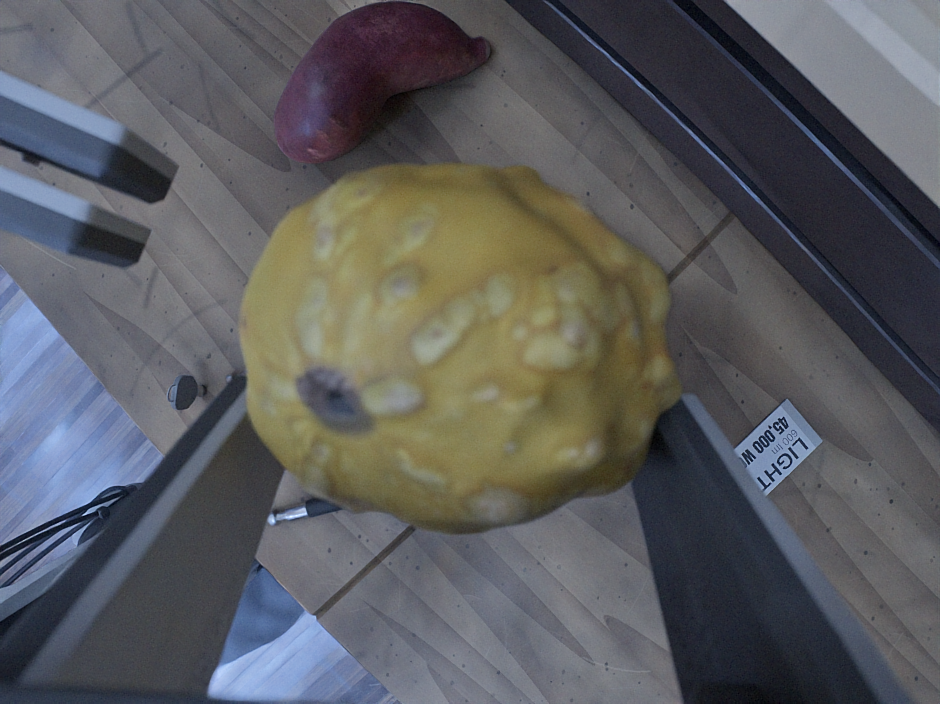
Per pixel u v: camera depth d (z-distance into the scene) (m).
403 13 0.310
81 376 1.277
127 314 0.386
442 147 0.377
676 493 0.076
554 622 0.369
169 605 0.058
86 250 0.076
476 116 0.376
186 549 0.062
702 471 0.071
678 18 0.251
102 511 0.595
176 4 0.388
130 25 0.389
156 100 0.387
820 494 0.362
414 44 0.315
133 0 0.389
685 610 0.069
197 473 0.065
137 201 0.387
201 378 0.382
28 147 0.071
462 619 0.372
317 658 1.241
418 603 0.374
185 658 0.061
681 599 0.070
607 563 0.368
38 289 0.390
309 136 0.317
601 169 0.372
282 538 0.378
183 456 0.068
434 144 0.377
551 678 0.369
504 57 0.376
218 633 0.070
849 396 0.362
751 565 0.056
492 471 0.060
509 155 0.375
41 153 0.072
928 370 0.311
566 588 0.369
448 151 0.377
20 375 1.285
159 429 0.384
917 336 0.289
